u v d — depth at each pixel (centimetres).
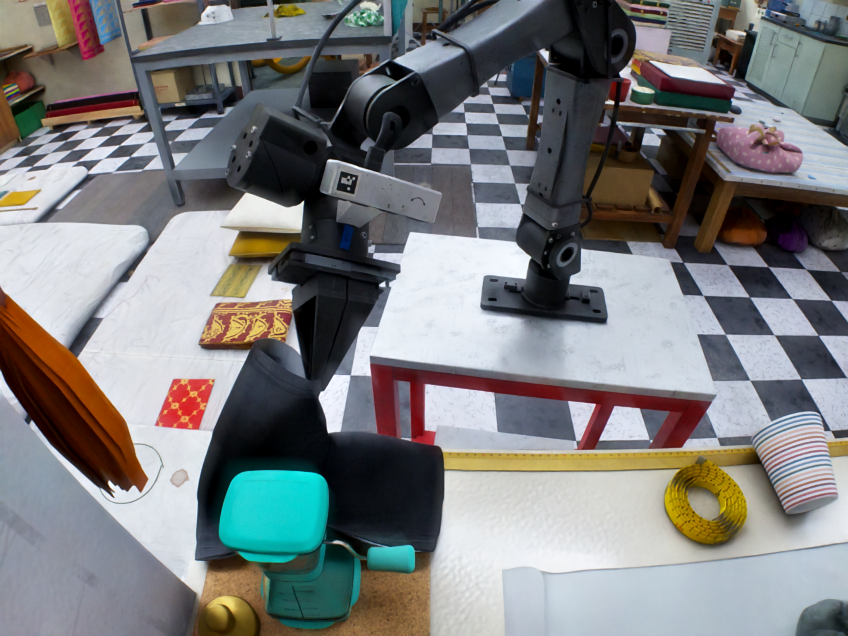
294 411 43.0
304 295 40.6
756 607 41.0
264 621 42.1
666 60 194.2
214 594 43.8
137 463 34.2
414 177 283.1
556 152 54.4
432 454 56.9
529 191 60.4
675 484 53.1
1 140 354.9
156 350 165.7
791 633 38.5
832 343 176.0
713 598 42.4
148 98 220.3
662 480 53.6
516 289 73.1
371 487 53.9
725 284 206.6
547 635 41.4
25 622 21.7
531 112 299.0
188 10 361.2
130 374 156.7
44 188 276.1
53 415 27.8
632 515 50.5
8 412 22.5
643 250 226.7
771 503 49.9
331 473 54.3
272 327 168.3
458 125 350.6
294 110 41.6
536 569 46.5
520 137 333.4
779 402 154.6
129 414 143.8
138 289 192.2
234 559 46.8
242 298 187.3
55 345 26.2
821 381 160.7
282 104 325.3
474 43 39.6
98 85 403.2
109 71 394.5
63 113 388.3
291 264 36.9
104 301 200.7
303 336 42.8
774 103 449.0
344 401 160.3
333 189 33.3
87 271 203.3
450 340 66.6
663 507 51.0
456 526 50.5
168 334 172.0
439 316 70.3
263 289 191.3
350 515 51.2
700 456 54.0
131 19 363.5
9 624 20.6
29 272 204.2
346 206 38.9
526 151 314.4
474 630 42.1
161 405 146.9
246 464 47.8
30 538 23.2
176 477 121.1
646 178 210.8
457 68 39.8
